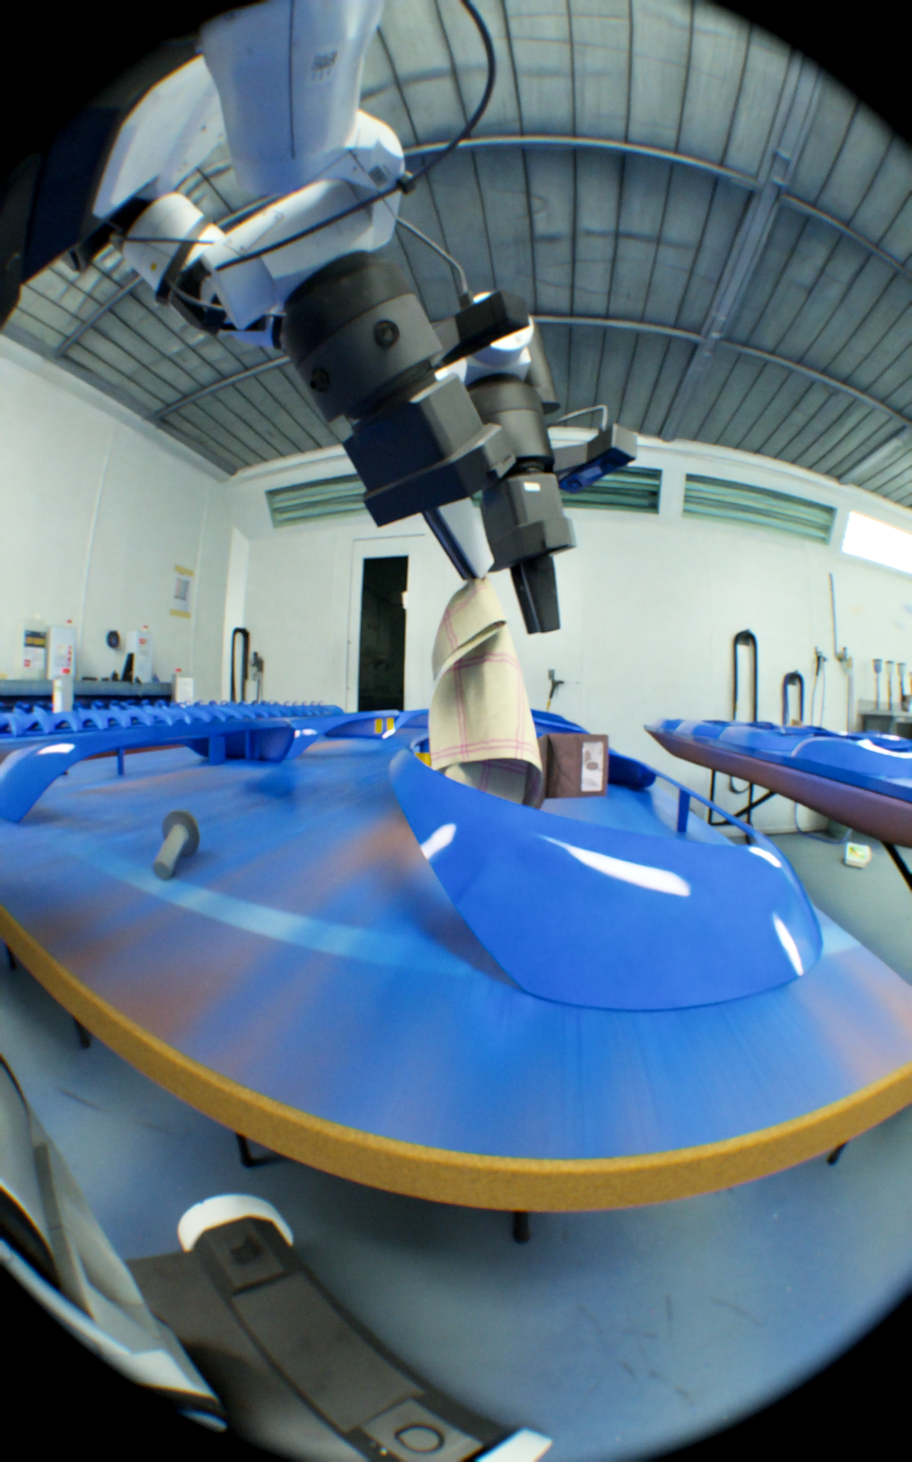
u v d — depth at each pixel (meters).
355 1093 0.090
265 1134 0.080
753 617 3.002
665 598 3.114
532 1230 0.526
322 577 3.510
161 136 0.072
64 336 1.035
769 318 1.287
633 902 0.140
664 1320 0.258
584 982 0.133
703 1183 0.063
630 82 0.402
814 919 0.143
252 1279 0.241
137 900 0.165
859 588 2.799
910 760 0.503
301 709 2.237
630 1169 0.066
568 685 3.244
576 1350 0.244
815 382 1.564
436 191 1.004
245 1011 0.114
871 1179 0.307
